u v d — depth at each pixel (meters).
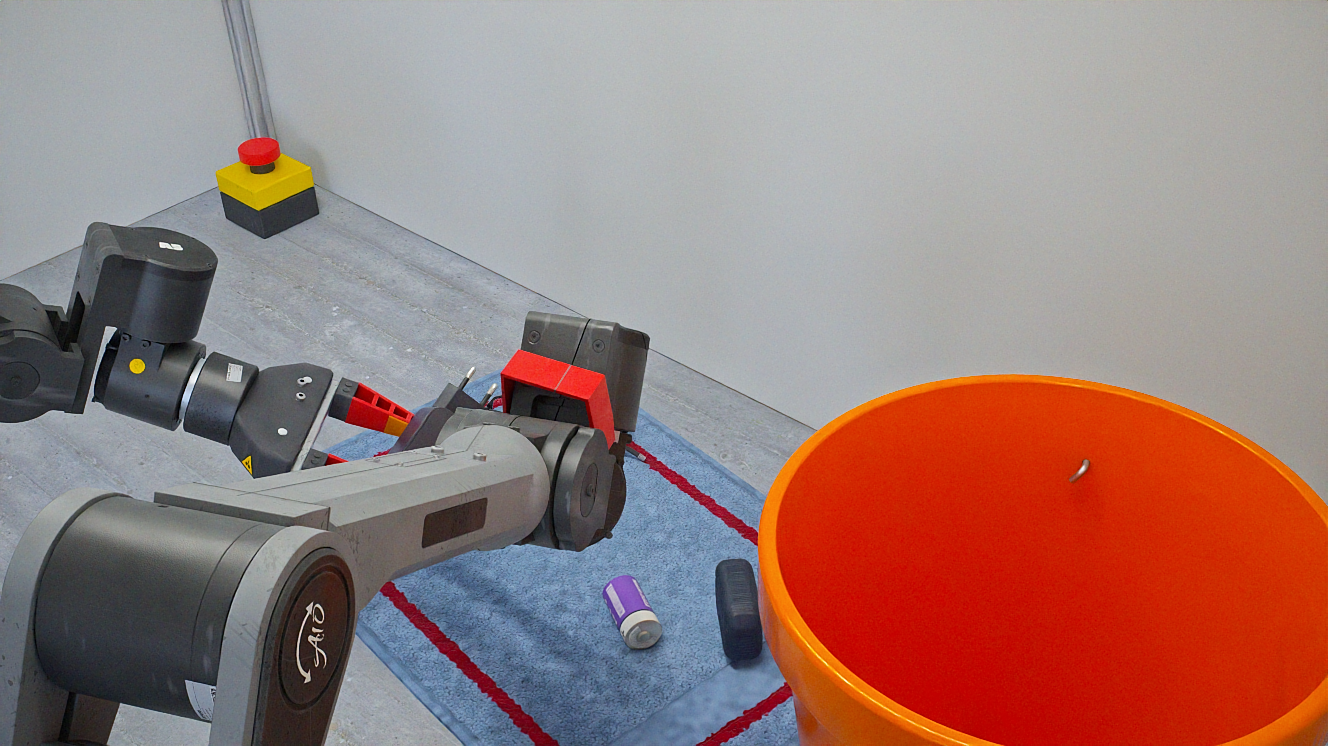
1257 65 0.800
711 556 1.063
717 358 1.231
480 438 0.647
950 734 0.573
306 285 1.395
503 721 0.944
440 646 0.999
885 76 0.977
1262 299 0.861
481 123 1.309
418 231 1.462
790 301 1.138
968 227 0.986
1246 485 0.715
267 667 0.404
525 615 1.021
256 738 0.404
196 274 0.902
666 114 1.139
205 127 1.525
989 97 0.928
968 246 0.994
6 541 1.109
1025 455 0.781
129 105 1.452
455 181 1.378
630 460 1.156
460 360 1.284
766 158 1.087
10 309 0.884
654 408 1.218
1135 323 0.930
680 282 1.219
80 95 1.410
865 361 1.111
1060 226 0.935
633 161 1.191
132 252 0.886
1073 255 0.939
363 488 0.508
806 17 1.000
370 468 0.555
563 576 1.051
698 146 1.131
